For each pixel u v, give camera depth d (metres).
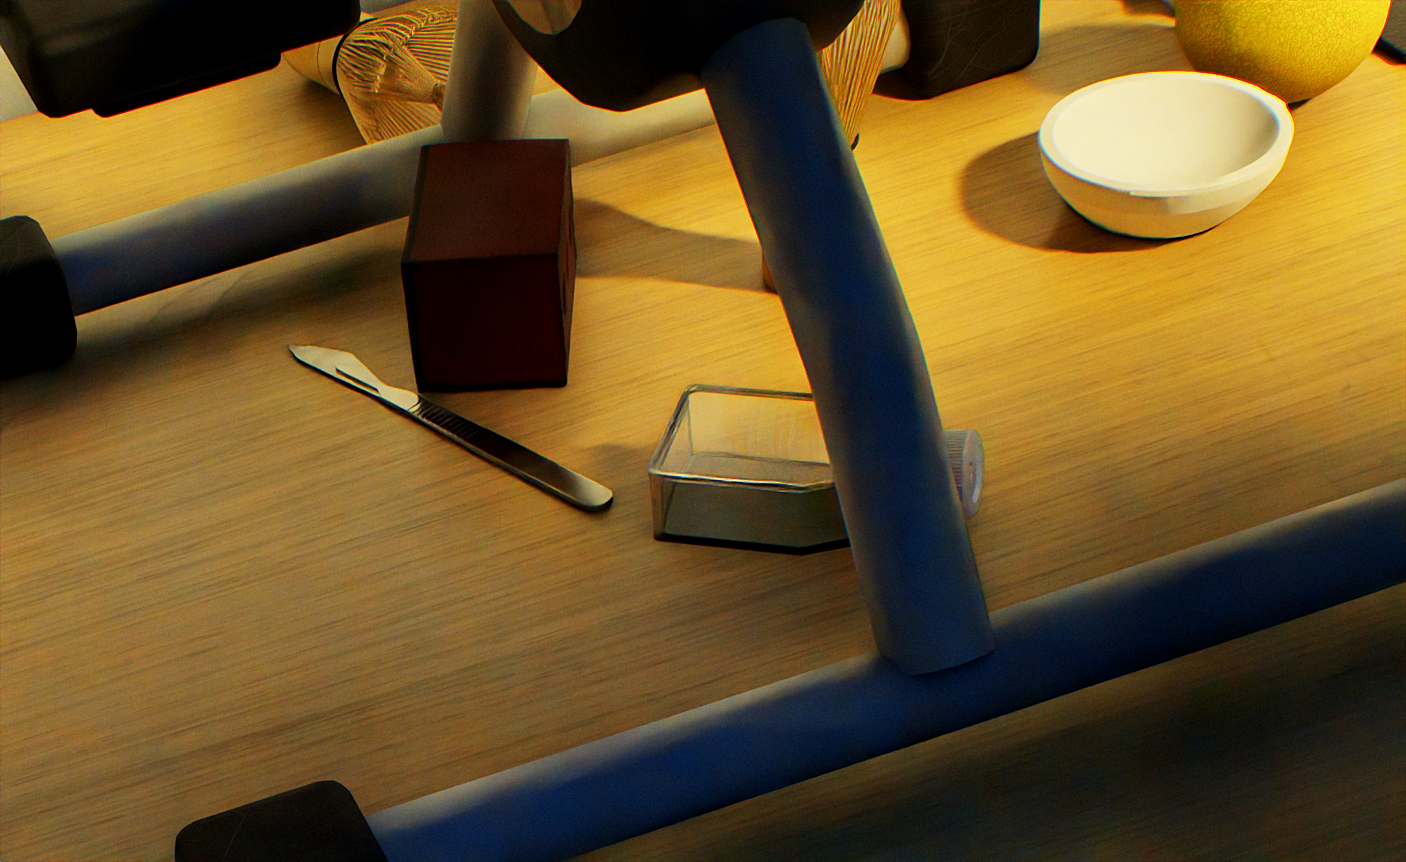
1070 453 0.848
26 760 0.821
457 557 0.860
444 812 0.720
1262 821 0.719
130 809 0.797
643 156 1.023
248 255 0.984
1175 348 0.879
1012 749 0.754
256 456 0.919
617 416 0.902
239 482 0.909
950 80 1.011
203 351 0.973
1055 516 0.826
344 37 1.053
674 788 0.724
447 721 0.802
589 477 0.879
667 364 0.919
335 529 0.881
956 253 0.940
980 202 0.961
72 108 0.801
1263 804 0.723
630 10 0.710
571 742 0.786
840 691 0.731
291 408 0.937
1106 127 0.950
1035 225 0.945
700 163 1.012
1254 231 0.920
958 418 0.870
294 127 1.083
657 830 0.754
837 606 0.812
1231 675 0.762
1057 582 0.803
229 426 0.935
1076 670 0.738
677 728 0.729
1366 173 0.935
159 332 0.987
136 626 0.861
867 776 0.756
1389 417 0.835
